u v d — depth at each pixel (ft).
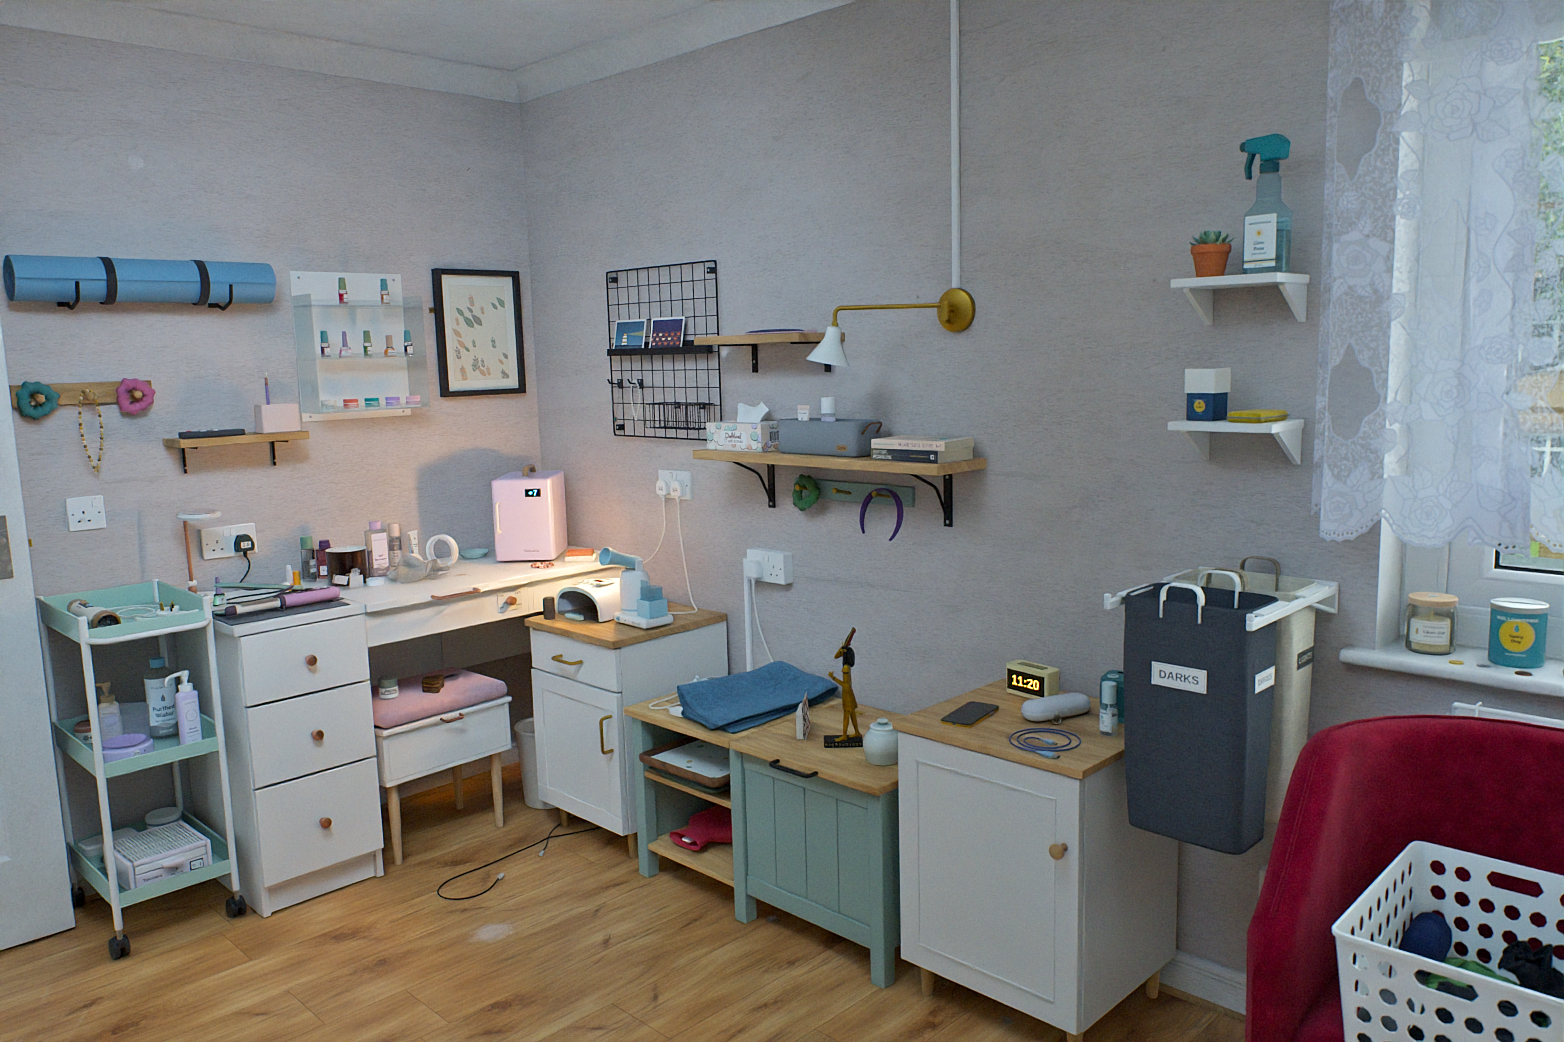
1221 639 6.413
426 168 11.750
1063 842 7.071
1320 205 6.886
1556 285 5.985
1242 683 6.377
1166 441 7.750
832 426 9.186
